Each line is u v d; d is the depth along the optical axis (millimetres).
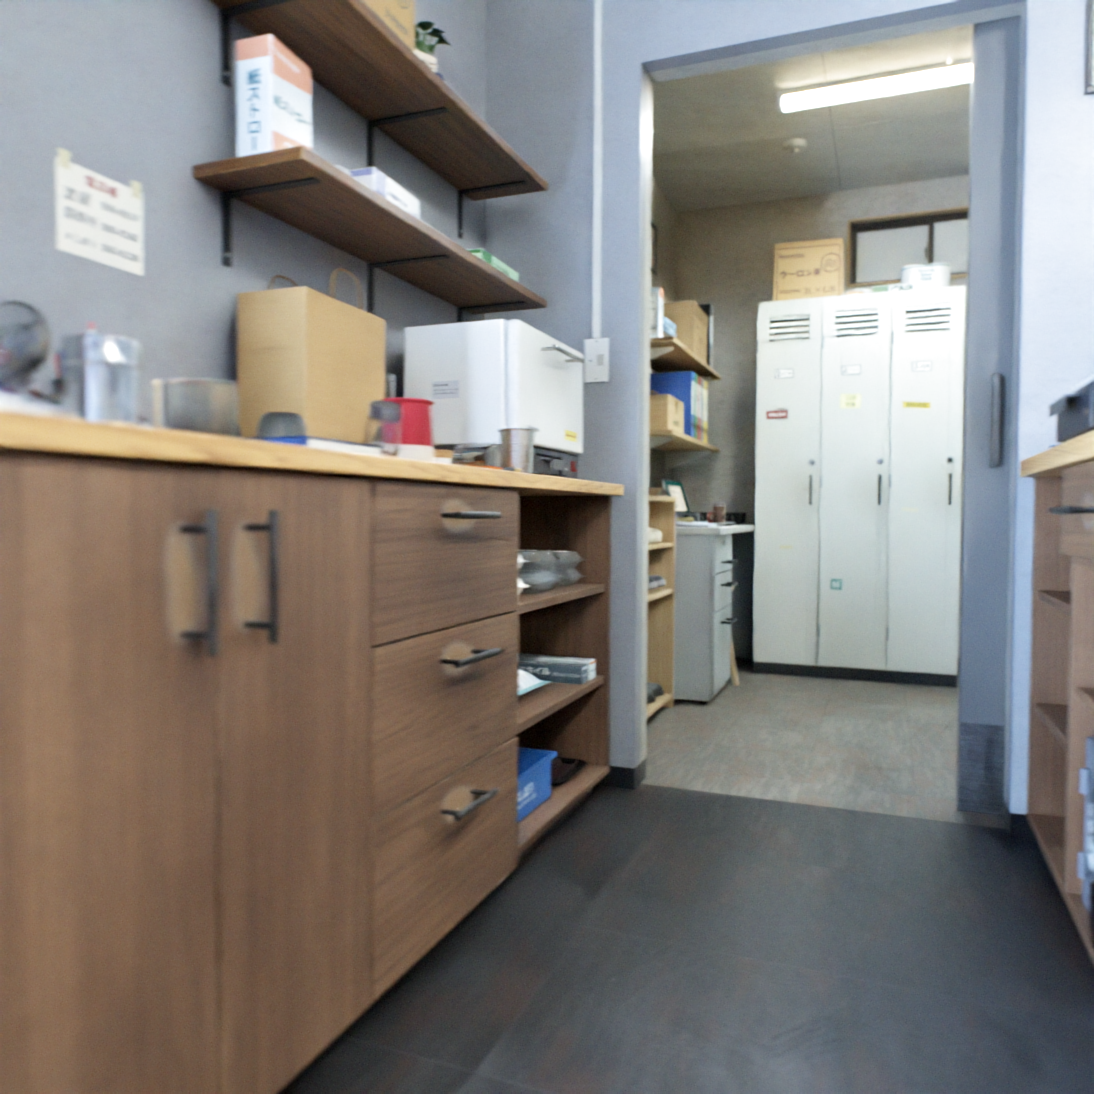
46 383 1210
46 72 1202
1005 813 2117
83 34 1255
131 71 1336
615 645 2393
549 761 2065
